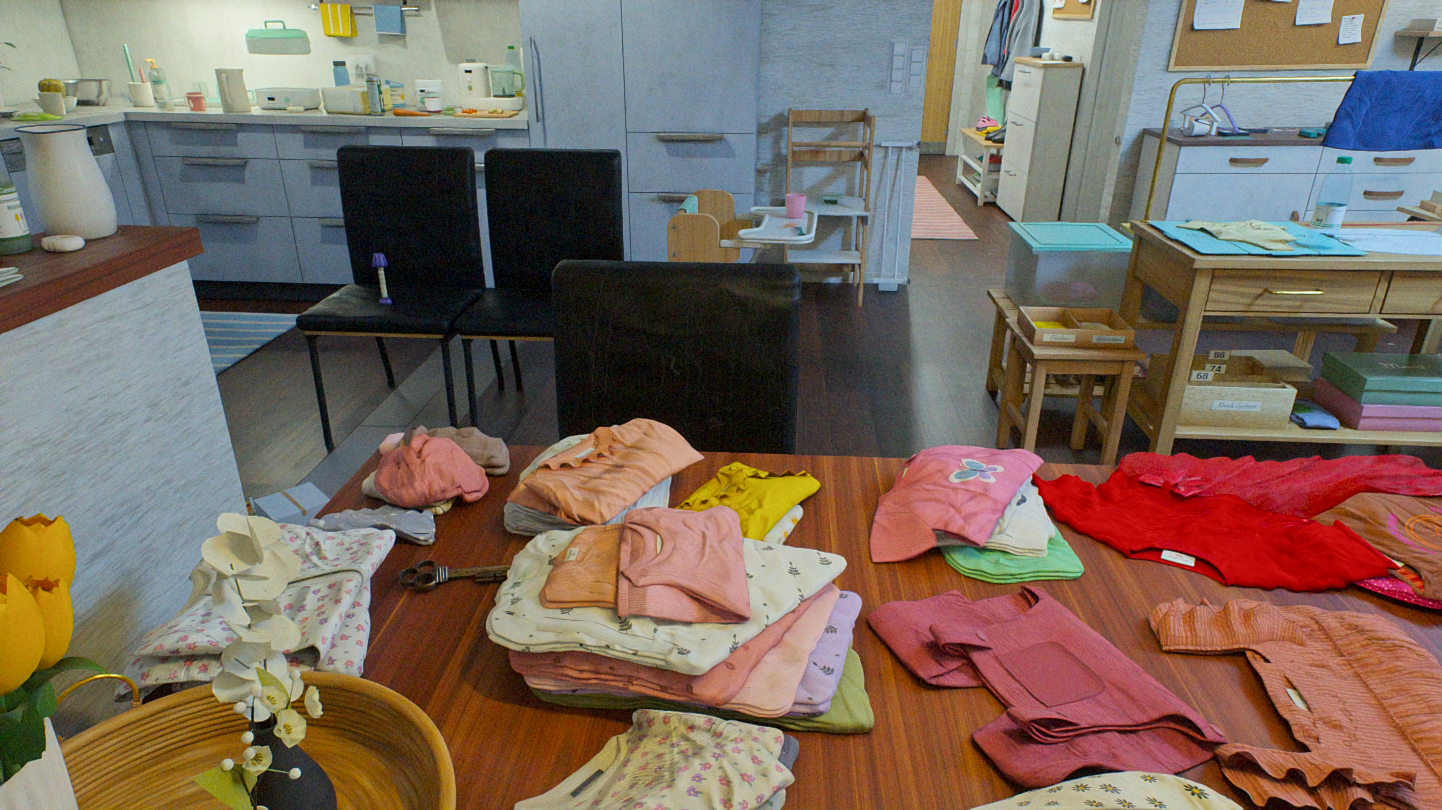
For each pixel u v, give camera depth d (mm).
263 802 680
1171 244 2555
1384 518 1137
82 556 1348
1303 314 2468
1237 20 4305
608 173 3044
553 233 3115
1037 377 2691
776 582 945
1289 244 2497
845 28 4440
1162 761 811
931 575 1080
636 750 791
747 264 1688
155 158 4312
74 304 1293
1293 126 4483
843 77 4529
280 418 3290
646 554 939
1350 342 4042
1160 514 1201
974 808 729
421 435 1236
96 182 1450
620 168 3061
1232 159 4108
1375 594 1053
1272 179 4145
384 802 765
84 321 1337
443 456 1208
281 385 3577
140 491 1462
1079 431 3029
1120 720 845
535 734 844
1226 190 4177
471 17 4537
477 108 4401
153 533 1495
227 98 4186
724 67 3966
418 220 3131
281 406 3389
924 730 849
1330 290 2435
